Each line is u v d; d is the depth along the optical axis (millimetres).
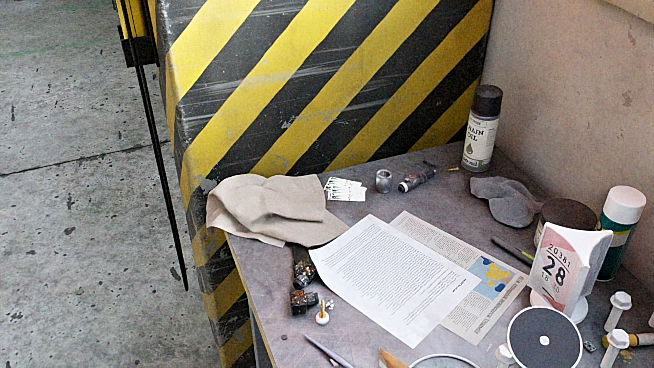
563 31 1239
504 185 1310
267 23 1247
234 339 1801
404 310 1082
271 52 1289
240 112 1348
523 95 1412
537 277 1091
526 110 1414
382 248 1207
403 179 1387
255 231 1236
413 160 1446
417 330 1048
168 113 1554
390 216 1286
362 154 1555
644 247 1164
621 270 1161
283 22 1259
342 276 1147
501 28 1433
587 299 1104
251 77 1307
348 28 1324
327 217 1281
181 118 1306
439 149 1482
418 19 1376
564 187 1347
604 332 1045
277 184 1353
